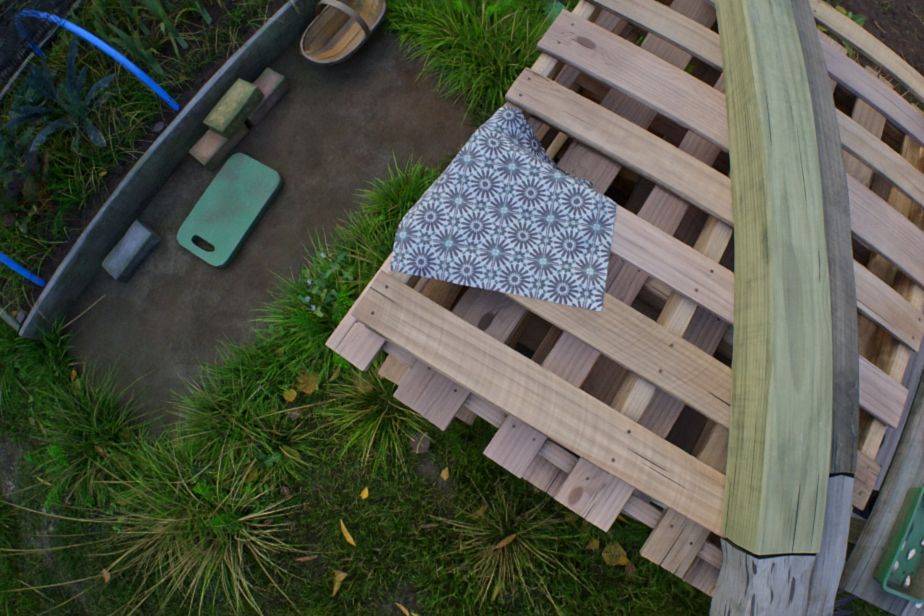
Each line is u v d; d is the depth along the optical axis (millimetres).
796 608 578
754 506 630
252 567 1349
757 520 615
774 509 610
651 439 749
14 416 1428
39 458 1294
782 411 641
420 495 1412
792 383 649
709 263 812
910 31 1732
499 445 864
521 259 812
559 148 1374
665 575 1352
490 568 1312
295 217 1606
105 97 1449
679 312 811
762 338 687
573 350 901
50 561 1329
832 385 651
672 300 858
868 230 827
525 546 1337
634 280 930
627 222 827
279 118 1691
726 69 878
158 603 1311
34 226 1460
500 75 1667
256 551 1366
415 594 1345
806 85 760
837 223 750
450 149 1659
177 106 1551
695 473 737
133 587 1308
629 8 931
